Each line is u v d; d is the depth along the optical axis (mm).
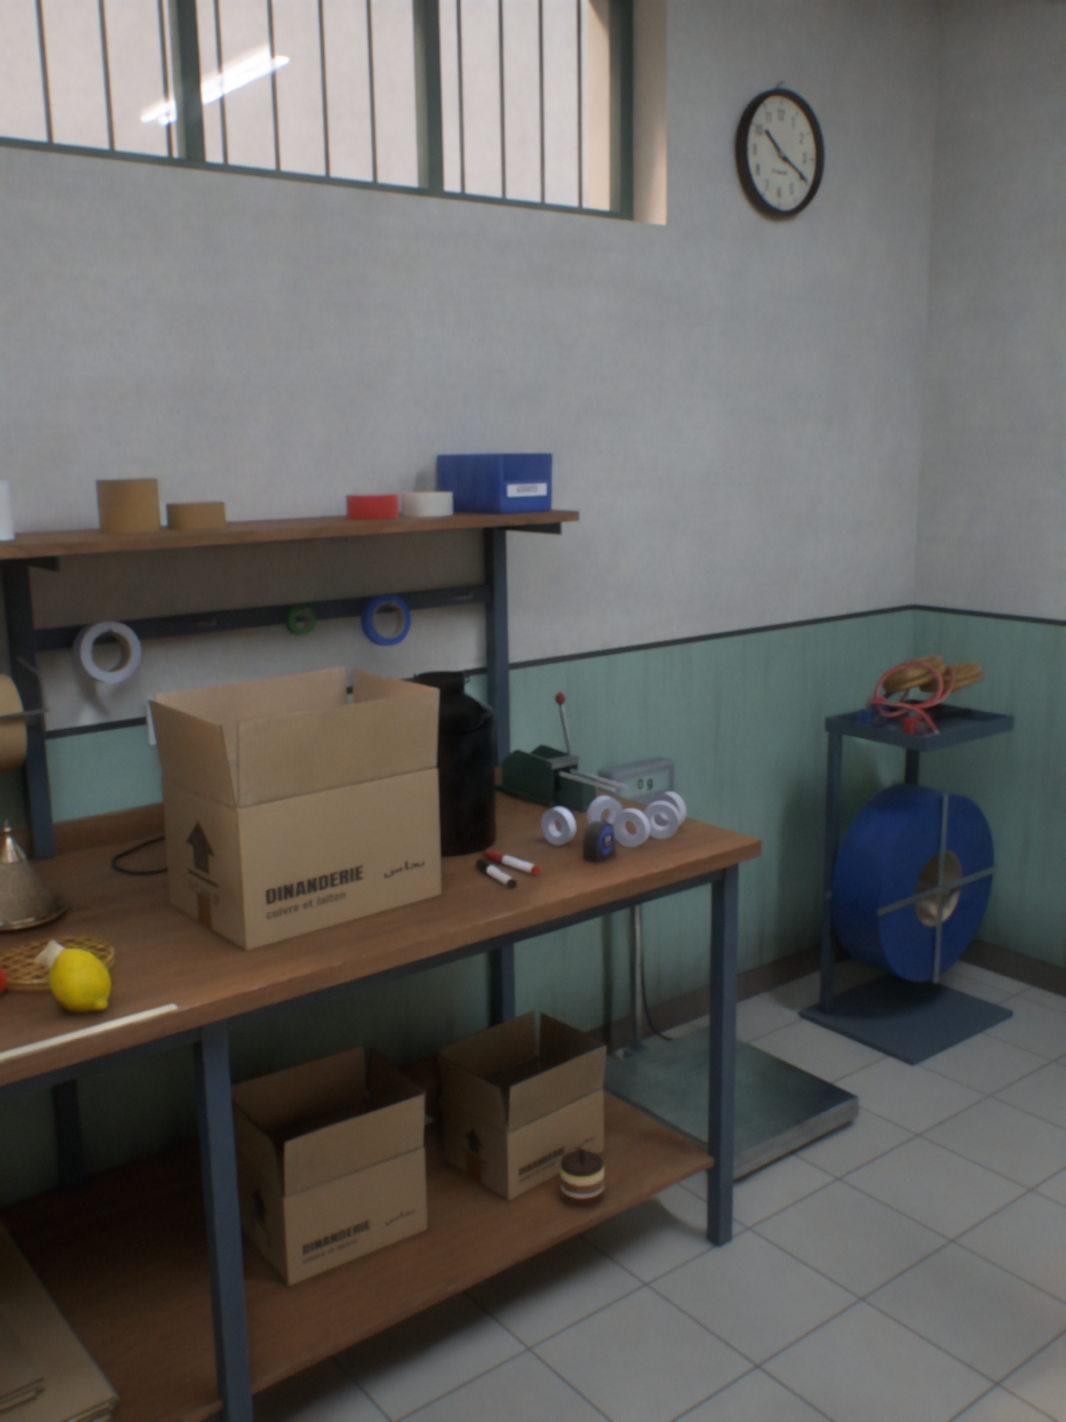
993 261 3753
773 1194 2906
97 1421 1984
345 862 2111
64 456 2440
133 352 2490
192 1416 2007
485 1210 2522
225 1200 1961
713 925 2598
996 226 3731
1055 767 3814
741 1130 3024
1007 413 3783
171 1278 2332
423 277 2856
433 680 2436
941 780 4137
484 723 2443
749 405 3541
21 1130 2586
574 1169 2523
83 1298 2281
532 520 2754
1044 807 3860
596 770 3396
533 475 2863
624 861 2412
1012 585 3845
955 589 4001
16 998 1856
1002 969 4049
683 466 3424
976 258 3794
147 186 2459
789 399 3635
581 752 3354
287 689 2316
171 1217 2516
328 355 2744
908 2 3690
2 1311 2157
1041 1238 2733
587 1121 2677
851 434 3821
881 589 4019
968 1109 3257
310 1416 2267
